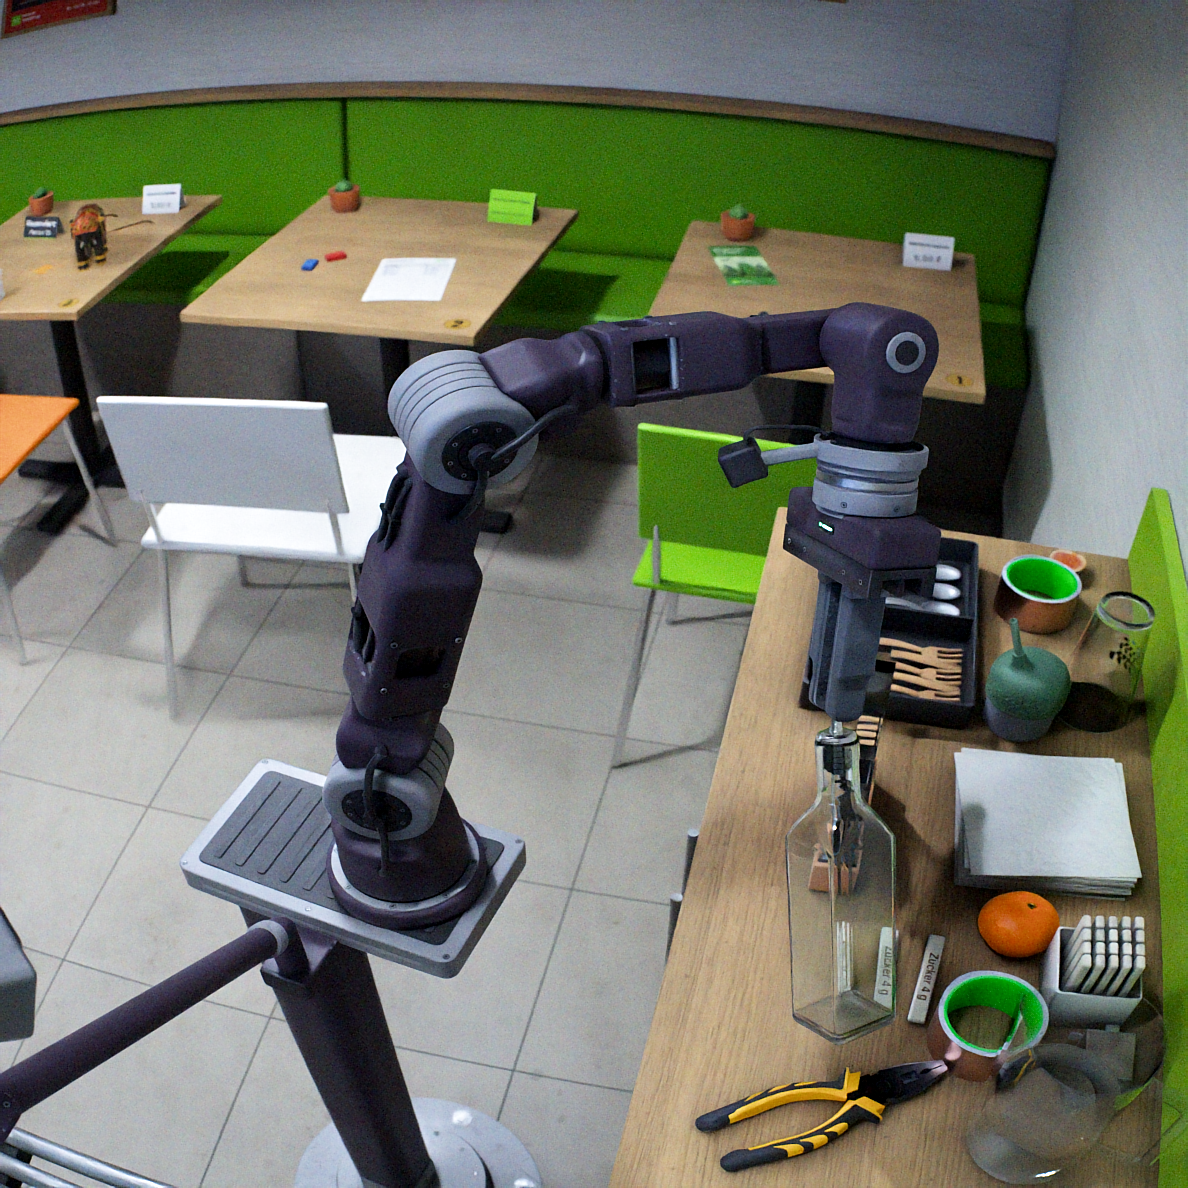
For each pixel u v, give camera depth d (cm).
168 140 313.3
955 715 131.0
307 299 239.3
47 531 295.8
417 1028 200.9
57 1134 176.5
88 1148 175.6
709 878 116.8
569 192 311.7
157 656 265.5
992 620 146.5
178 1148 178.5
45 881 217.2
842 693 85.8
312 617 277.2
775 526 158.3
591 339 74.6
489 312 235.5
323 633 273.4
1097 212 218.3
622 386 75.0
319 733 250.8
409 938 101.6
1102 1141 95.7
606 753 250.4
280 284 244.8
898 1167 94.3
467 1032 201.0
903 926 113.2
